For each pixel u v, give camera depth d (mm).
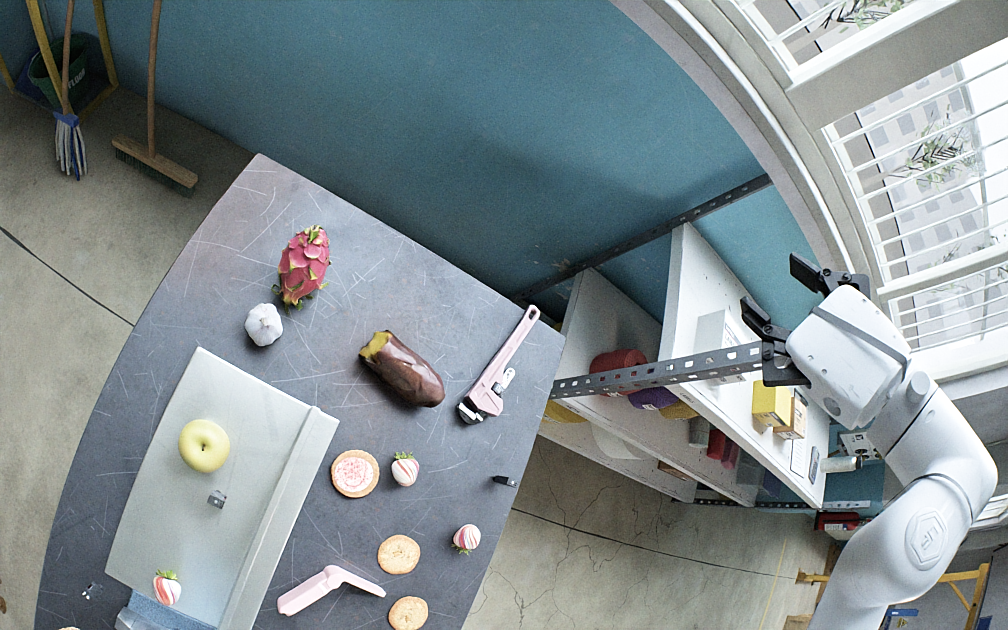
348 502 569
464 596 608
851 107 482
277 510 511
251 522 491
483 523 652
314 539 534
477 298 739
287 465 499
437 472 638
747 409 898
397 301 671
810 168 692
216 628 424
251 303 568
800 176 637
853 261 816
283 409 548
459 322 713
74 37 859
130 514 415
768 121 582
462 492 649
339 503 563
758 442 909
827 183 690
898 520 111
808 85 520
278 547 498
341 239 650
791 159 619
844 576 158
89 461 411
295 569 510
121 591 381
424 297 694
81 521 382
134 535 409
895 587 89
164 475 452
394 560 569
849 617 141
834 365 216
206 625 418
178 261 528
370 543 567
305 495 534
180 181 1190
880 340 189
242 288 566
